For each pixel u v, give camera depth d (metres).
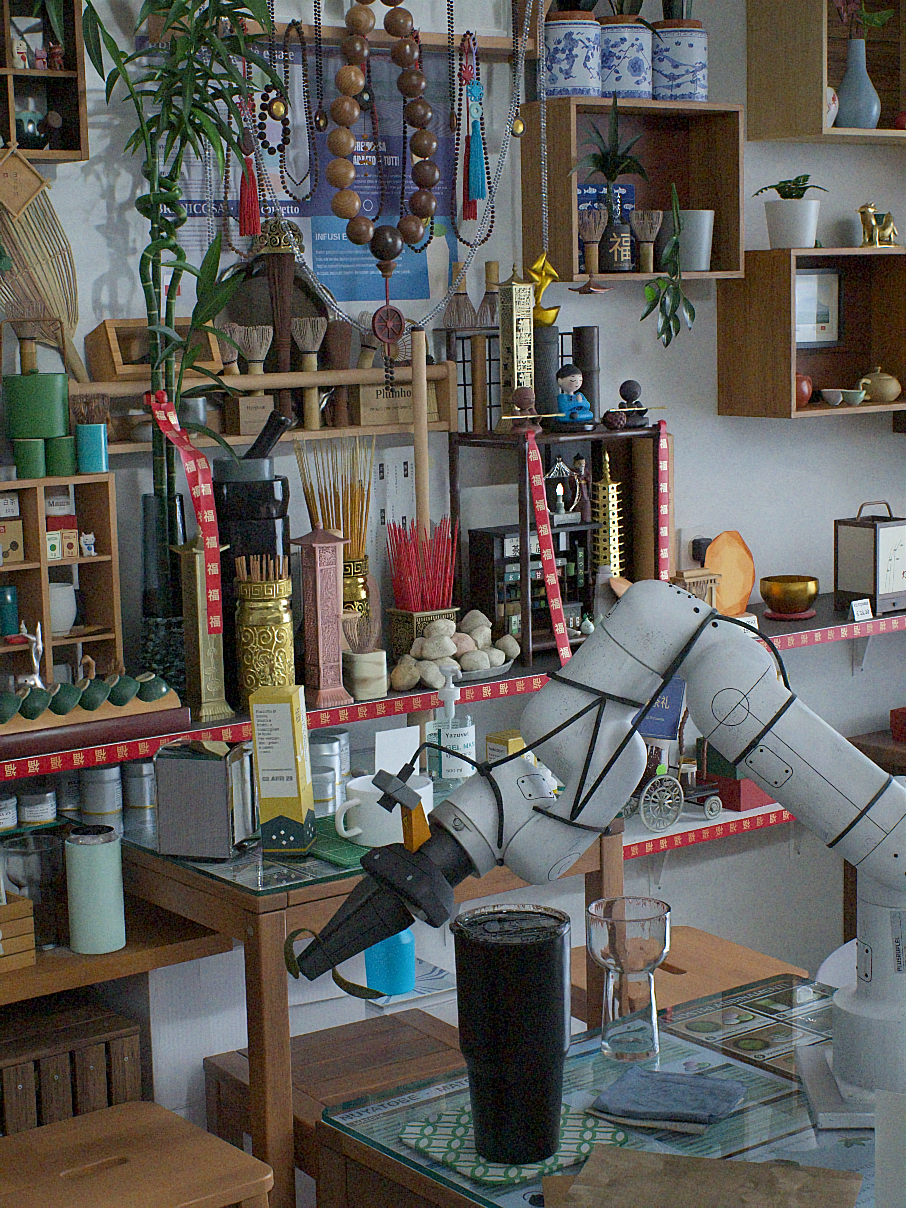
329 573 3.202
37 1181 2.620
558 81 3.566
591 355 3.654
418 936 3.692
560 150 3.569
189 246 3.288
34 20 3.100
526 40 3.493
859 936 1.965
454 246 3.590
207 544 3.040
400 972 3.355
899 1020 1.924
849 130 3.857
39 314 3.136
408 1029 3.143
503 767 1.986
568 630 3.523
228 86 3.214
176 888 2.896
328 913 2.792
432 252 3.564
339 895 2.802
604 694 1.929
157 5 2.983
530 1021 1.809
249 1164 2.656
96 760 2.942
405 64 3.325
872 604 3.904
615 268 3.655
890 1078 1.930
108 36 2.953
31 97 3.109
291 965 1.936
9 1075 2.871
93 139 3.175
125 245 3.224
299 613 3.387
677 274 3.663
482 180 3.477
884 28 4.145
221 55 3.073
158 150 3.240
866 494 4.258
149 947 2.951
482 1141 1.851
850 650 4.276
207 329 3.109
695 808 3.939
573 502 3.671
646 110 3.705
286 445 3.431
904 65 4.172
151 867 2.936
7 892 2.912
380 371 3.426
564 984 1.827
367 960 3.360
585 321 3.778
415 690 3.293
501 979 1.802
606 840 3.069
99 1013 3.039
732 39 3.921
